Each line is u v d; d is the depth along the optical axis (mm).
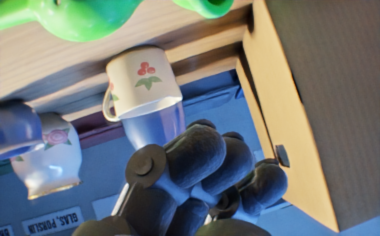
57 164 611
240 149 140
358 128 362
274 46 393
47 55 386
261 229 88
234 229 87
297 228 2328
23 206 2344
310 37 368
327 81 366
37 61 391
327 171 361
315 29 369
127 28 391
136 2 202
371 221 2327
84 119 1789
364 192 358
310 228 2327
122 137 2372
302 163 433
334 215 359
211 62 672
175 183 126
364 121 362
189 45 526
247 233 85
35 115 499
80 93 592
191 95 1806
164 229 124
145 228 119
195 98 1759
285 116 449
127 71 450
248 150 142
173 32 451
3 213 2340
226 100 2155
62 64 431
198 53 584
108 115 508
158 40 463
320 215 412
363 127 362
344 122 363
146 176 125
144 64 451
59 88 524
